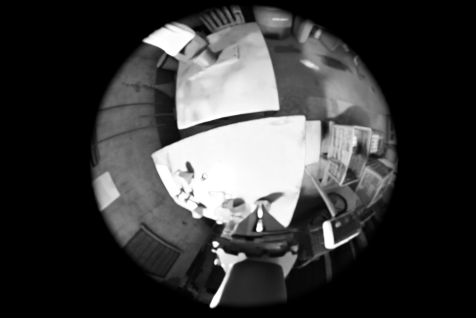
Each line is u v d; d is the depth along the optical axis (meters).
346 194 0.817
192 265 1.040
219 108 0.211
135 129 0.433
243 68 0.150
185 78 0.185
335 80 0.354
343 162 0.441
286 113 0.769
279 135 0.178
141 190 0.496
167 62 0.391
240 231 0.064
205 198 0.347
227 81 0.175
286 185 0.220
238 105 0.198
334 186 0.868
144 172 0.591
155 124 0.748
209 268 1.042
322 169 0.842
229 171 0.248
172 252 0.449
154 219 0.526
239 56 0.132
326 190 0.936
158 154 0.353
